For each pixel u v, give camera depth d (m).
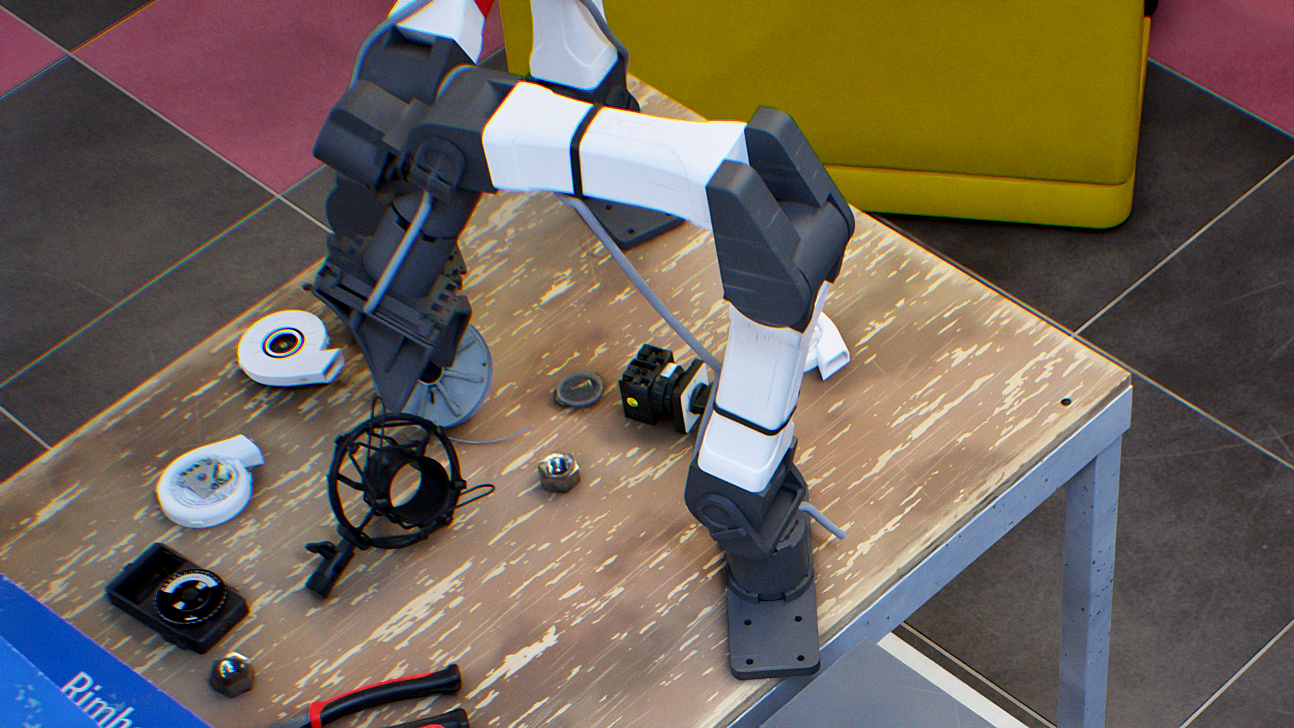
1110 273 3.530
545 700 2.116
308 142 3.725
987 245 3.566
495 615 2.169
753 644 2.131
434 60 2.058
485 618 2.167
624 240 2.417
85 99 3.800
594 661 2.139
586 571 2.195
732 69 3.429
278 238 3.606
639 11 3.373
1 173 3.707
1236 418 3.368
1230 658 3.137
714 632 2.154
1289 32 3.830
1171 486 3.301
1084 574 2.502
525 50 3.444
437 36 2.061
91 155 3.724
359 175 1.941
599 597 2.178
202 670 2.141
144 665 2.145
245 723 2.107
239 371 2.344
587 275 2.406
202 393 2.328
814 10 3.339
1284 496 3.288
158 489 2.242
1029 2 3.288
